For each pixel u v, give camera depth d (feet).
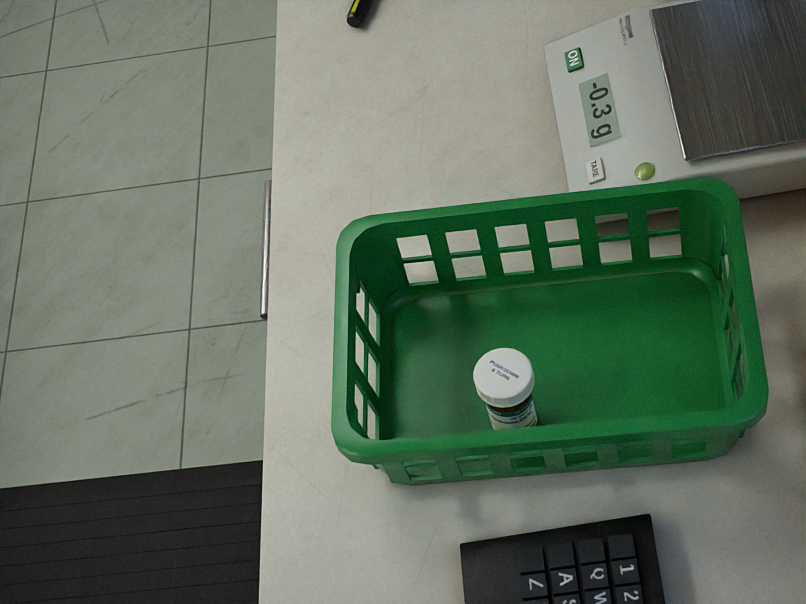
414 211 3.774
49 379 7.816
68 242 8.298
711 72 3.977
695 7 4.110
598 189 3.704
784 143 3.815
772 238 3.882
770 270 3.831
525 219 3.750
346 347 3.591
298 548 3.656
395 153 4.275
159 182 8.412
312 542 3.658
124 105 8.787
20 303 8.128
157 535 7.154
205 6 9.111
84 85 8.939
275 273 4.123
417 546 3.600
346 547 3.634
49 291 8.135
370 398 3.711
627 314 3.825
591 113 4.070
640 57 4.087
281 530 3.692
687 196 3.673
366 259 3.832
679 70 4.001
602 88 4.095
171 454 7.427
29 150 8.735
